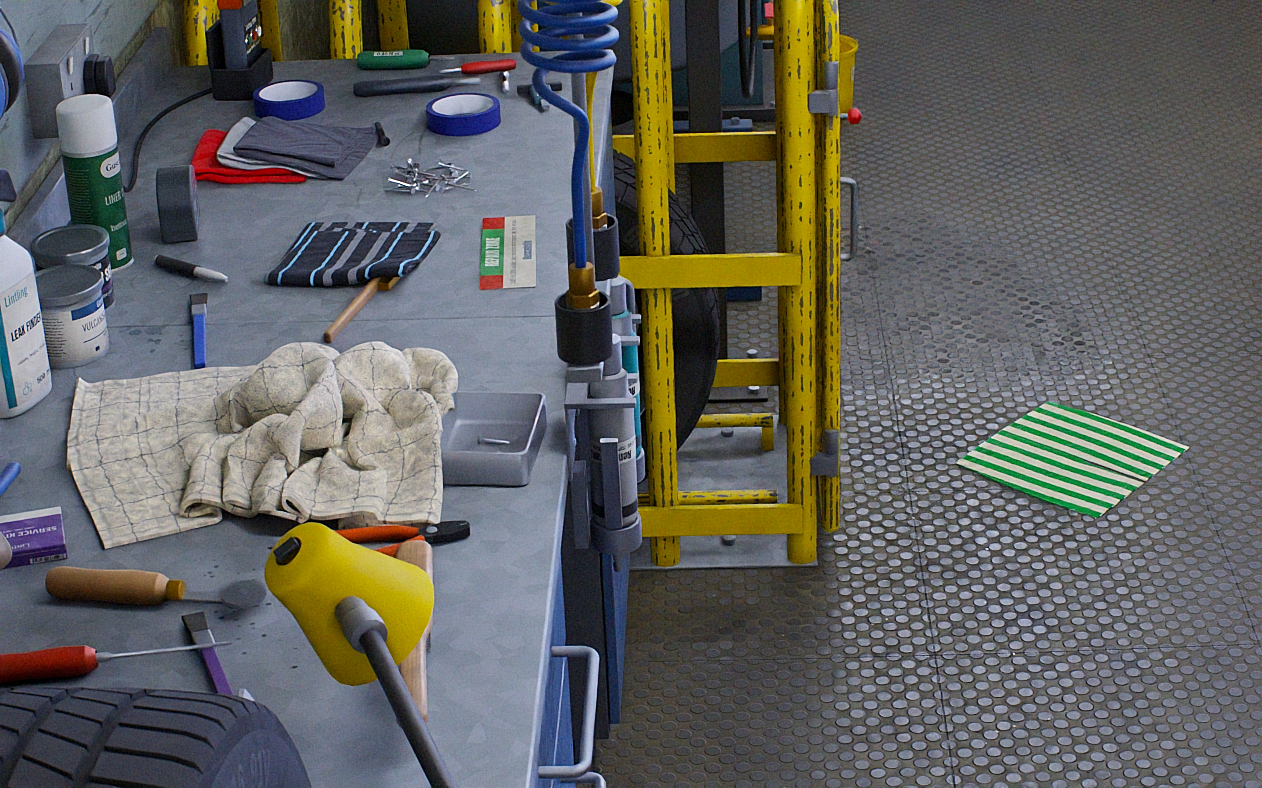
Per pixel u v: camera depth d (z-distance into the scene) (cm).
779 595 350.5
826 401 346.4
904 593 349.2
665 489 352.5
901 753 311.4
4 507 200.7
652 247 334.1
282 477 197.7
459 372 221.9
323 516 193.6
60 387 222.7
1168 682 323.2
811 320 339.1
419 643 171.6
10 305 212.9
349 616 154.2
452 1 436.8
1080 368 416.7
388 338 229.7
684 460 390.2
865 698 324.1
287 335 231.4
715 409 408.0
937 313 440.8
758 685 328.4
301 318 235.0
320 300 238.9
